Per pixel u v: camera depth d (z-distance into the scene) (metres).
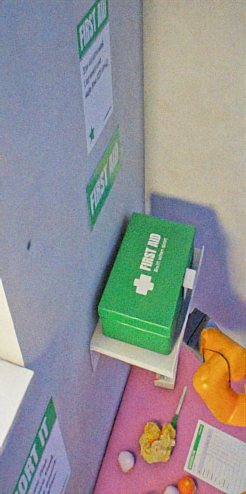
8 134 0.627
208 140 1.242
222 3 1.035
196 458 1.435
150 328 1.050
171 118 1.246
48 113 0.729
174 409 1.537
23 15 0.615
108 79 0.959
